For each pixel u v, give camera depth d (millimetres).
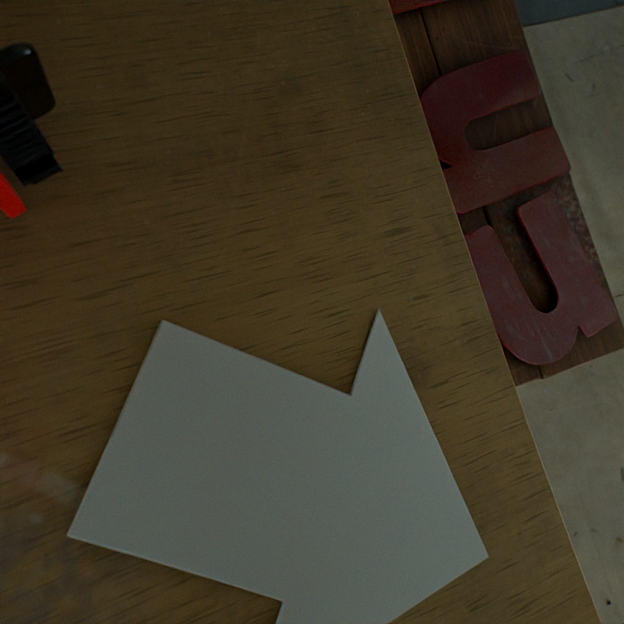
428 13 712
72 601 182
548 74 1268
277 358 210
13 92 153
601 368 1206
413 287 230
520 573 226
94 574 184
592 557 1139
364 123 233
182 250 205
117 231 200
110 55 208
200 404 199
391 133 236
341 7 237
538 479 234
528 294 701
